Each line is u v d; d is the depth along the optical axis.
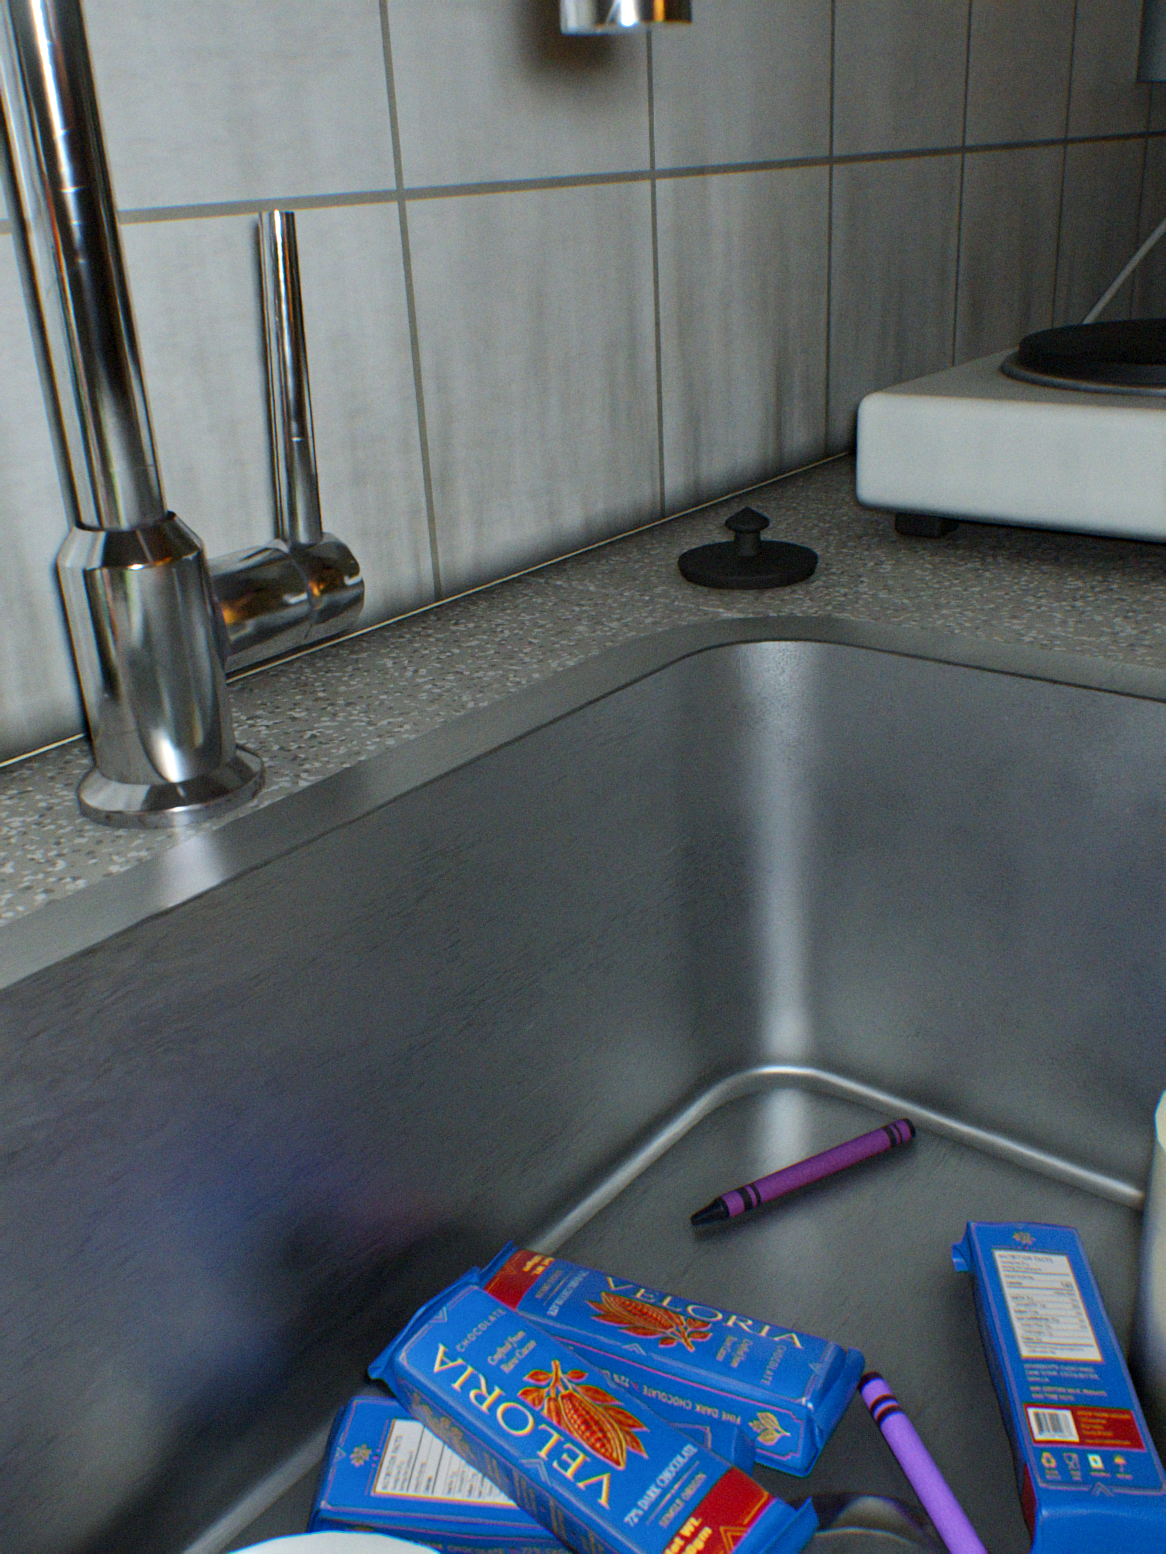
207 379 0.463
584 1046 0.485
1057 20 0.888
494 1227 0.462
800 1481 0.391
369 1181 0.413
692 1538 0.327
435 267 0.529
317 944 0.383
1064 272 0.976
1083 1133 0.494
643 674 0.479
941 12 0.776
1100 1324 0.408
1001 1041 0.504
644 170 0.611
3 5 0.327
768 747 0.519
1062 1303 0.415
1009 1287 0.421
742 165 0.664
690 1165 0.515
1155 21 0.983
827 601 0.550
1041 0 0.865
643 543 0.644
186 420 0.460
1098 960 0.472
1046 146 0.913
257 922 0.366
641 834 0.491
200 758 0.396
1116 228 1.032
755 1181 0.493
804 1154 0.517
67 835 0.390
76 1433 0.347
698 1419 0.397
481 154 0.536
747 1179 0.506
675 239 0.637
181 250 0.446
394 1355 0.377
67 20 0.332
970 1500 0.383
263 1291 0.388
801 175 0.704
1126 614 0.518
